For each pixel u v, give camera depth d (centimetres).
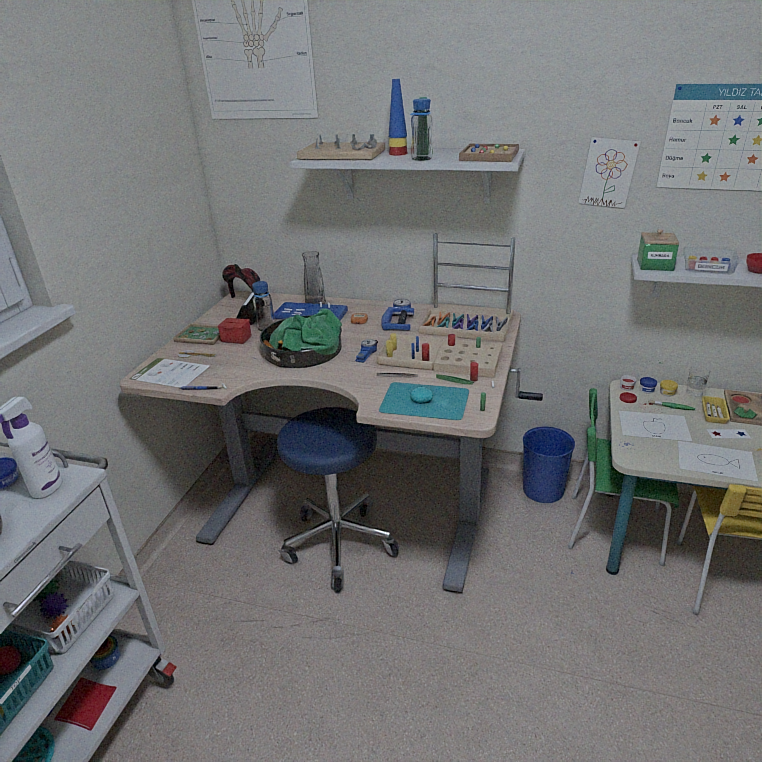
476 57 195.2
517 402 253.8
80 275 185.6
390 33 198.6
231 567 228.4
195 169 236.2
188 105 227.9
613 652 191.1
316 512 251.7
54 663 151.1
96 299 193.0
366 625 203.9
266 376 197.4
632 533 233.5
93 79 182.5
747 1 169.9
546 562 223.3
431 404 178.2
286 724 176.5
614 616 202.3
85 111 180.9
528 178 208.9
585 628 198.9
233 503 252.8
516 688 182.5
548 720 173.9
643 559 222.3
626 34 181.3
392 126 200.5
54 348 178.9
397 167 195.3
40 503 141.5
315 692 184.4
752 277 188.9
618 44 183.1
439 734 172.0
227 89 222.1
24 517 137.7
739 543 226.7
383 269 240.7
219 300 262.5
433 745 169.5
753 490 175.7
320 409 221.9
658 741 167.5
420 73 202.0
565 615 203.5
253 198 241.1
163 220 220.8
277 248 249.2
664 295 215.7
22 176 162.5
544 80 193.1
